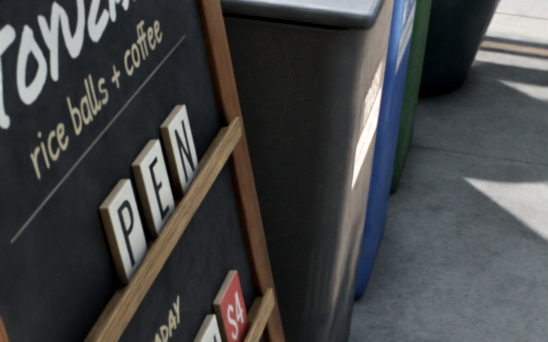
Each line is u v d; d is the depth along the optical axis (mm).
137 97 959
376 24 1399
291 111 1340
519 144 2471
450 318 1897
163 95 1014
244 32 1305
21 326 755
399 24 1698
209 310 1105
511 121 2569
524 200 2256
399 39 1741
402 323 1880
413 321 1886
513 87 2735
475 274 2017
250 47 1312
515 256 2074
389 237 2114
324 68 1304
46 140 801
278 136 1360
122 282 904
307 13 1264
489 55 2903
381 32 1471
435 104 2629
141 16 973
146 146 968
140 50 968
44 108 800
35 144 785
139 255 925
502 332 1868
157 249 935
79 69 855
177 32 1053
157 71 1003
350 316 1763
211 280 1114
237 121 1146
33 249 776
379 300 1936
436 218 2181
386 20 1506
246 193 1204
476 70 2814
